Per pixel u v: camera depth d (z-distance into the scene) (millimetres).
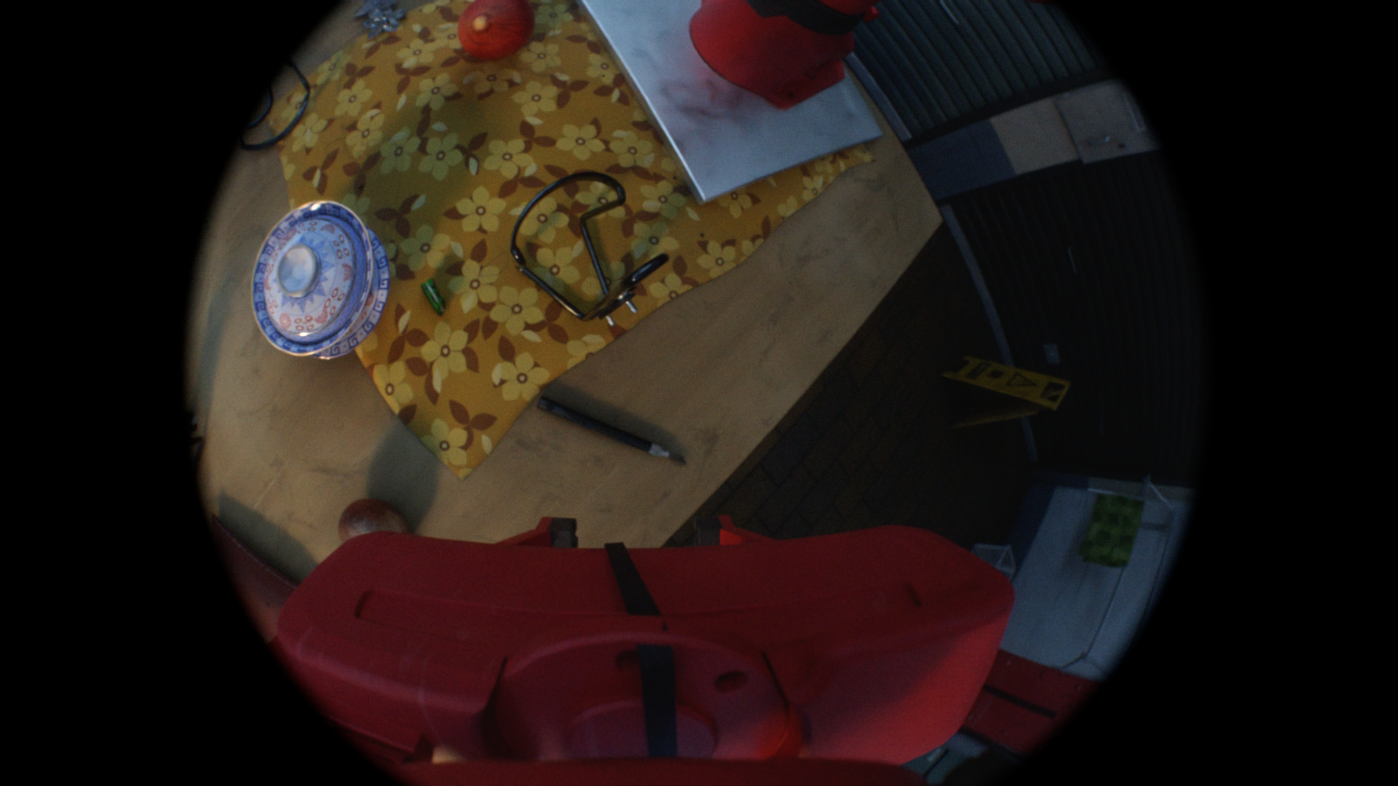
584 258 341
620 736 60
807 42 318
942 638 63
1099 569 1553
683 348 381
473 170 297
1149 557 1280
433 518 286
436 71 272
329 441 248
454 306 296
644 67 344
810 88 422
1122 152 837
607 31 326
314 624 55
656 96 350
